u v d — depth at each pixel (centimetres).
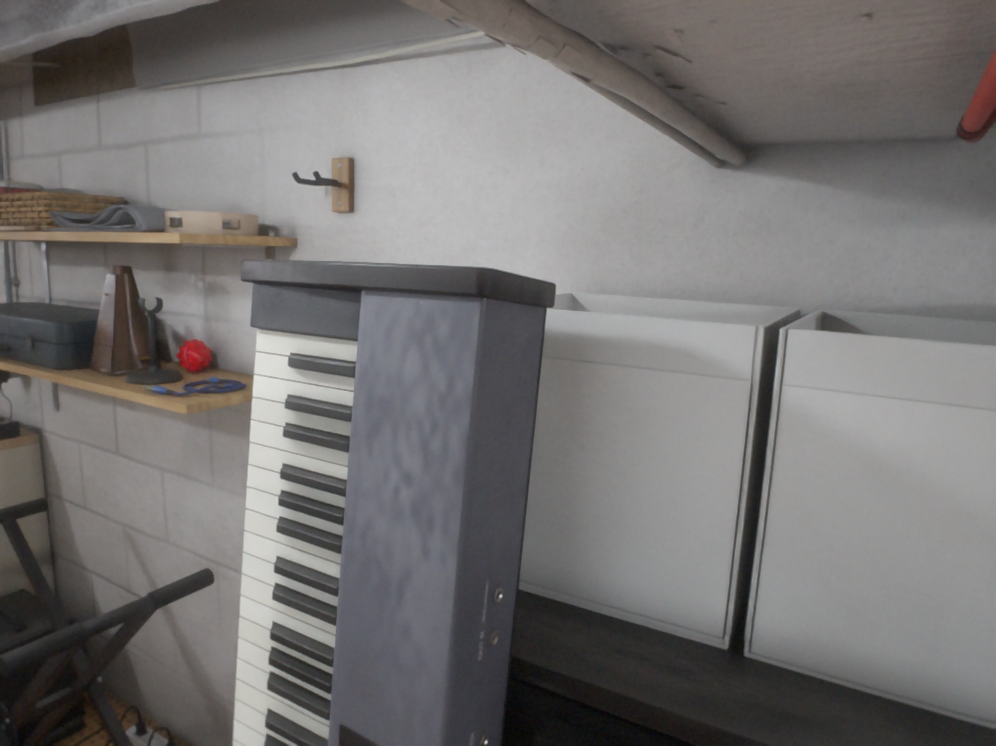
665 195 98.4
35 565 161.5
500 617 61.1
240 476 156.4
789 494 60.6
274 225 139.7
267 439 68.2
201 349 147.5
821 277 89.3
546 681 62.7
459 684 56.0
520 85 107.6
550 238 108.6
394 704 57.4
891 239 84.5
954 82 55.2
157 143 155.9
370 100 123.0
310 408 63.3
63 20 104.7
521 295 55.5
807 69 53.3
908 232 83.5
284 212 137.8
